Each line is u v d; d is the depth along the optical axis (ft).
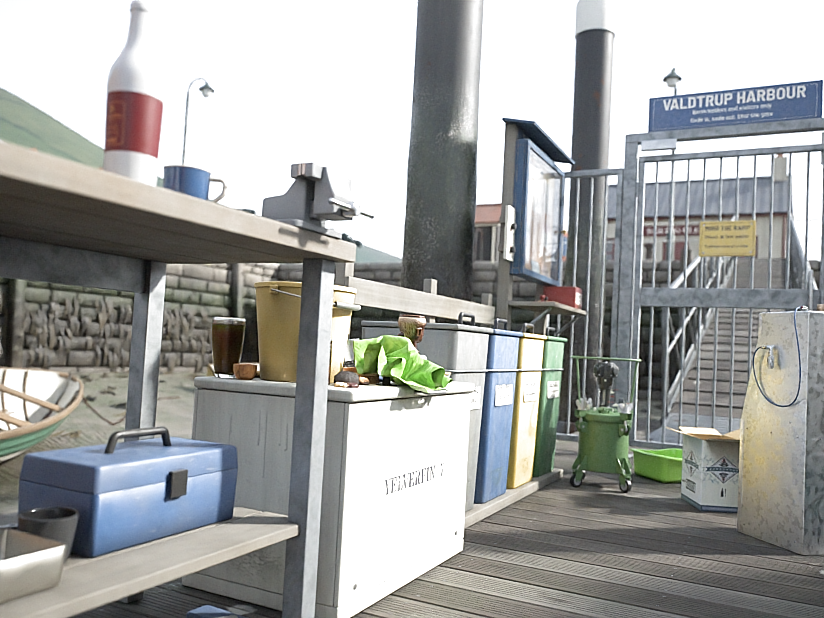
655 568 7.160
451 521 7.127
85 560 3.831
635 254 15.381
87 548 3.860
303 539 4.806
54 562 3.368
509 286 13.395
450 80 13.366
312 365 4.868
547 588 6.410
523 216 13.347
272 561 5.561
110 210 3.405
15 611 3.092
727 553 7.868
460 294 13.307
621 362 15.296
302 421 4.874
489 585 6.381
